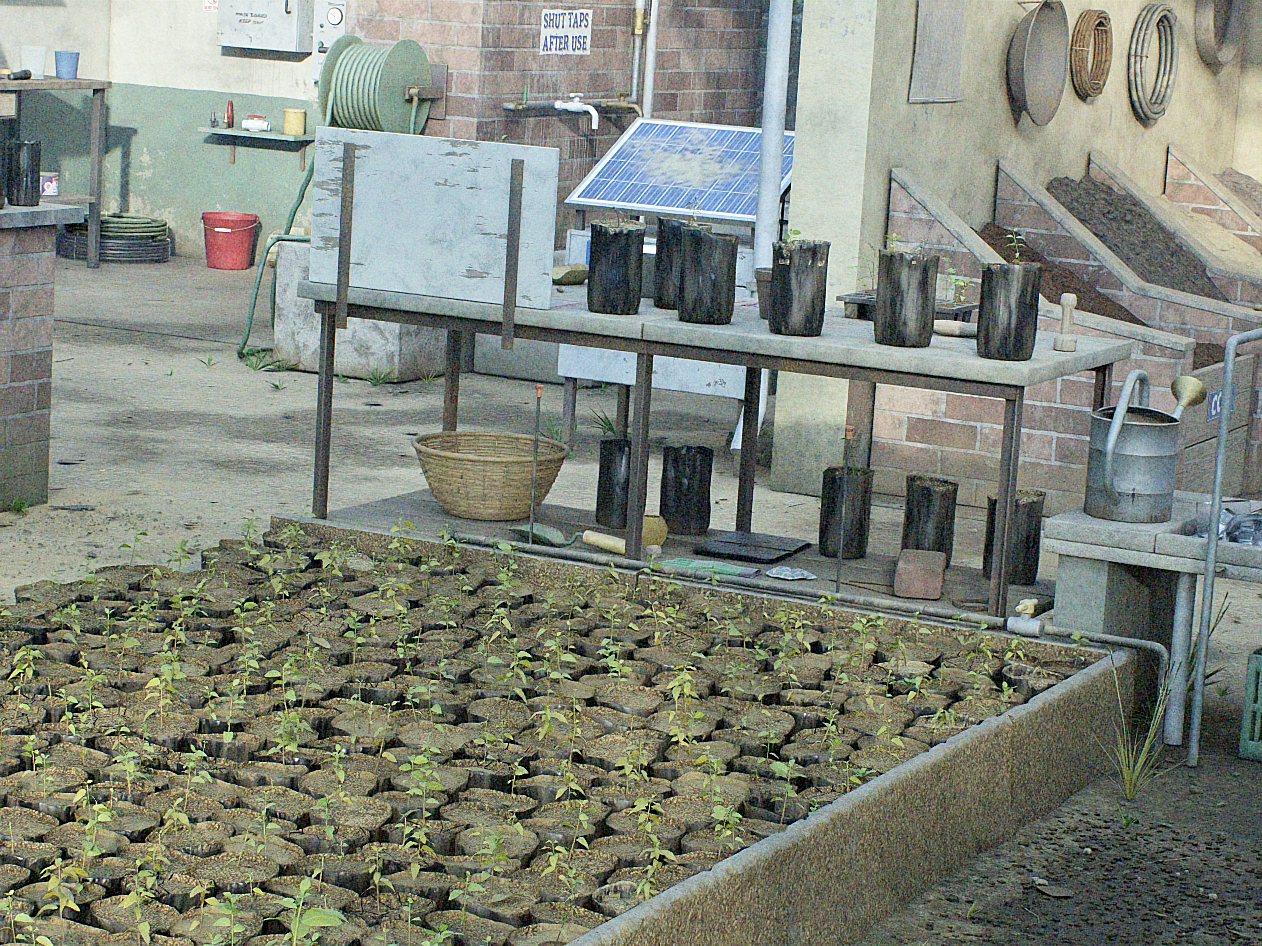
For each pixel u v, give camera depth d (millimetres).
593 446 9997
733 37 13240
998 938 5155
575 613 6498
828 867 4956
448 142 7050
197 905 4445
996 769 5633
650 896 4578
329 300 7237
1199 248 10821
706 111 13095
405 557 6937
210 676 5775
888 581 7043
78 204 14923
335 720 5486
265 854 4698
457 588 6702
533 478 6901
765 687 5954
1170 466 6544
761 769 5337
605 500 7475
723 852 4841
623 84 12377
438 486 7468
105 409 10159
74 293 13207
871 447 9416
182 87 14826
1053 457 9159
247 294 13568
